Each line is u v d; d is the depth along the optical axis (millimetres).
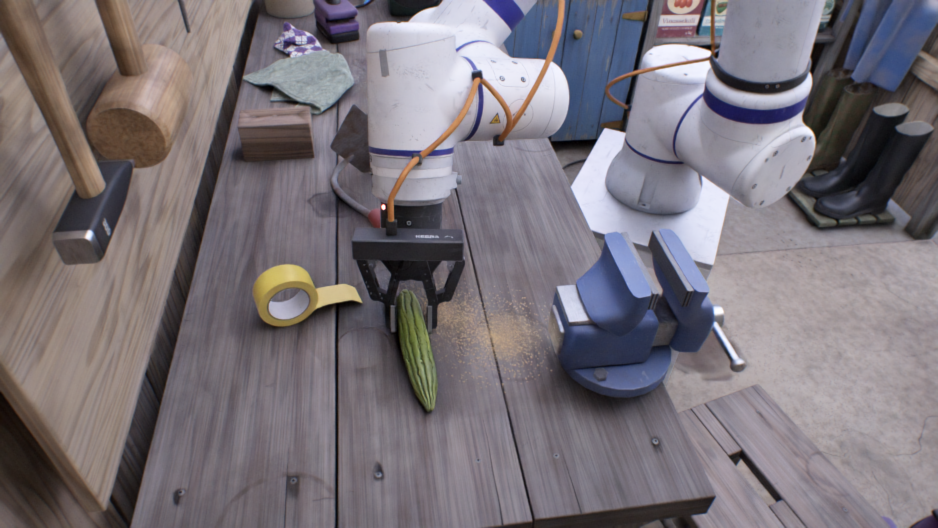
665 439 728
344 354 802
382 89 693
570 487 678
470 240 982
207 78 1015
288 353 800
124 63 545
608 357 722
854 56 2550
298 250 948
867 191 2448
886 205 2508
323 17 1495
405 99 688
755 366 1966
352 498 659
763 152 1013
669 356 753
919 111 2471
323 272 914
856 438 1783
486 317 862
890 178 2405
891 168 2374
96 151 586
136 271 661
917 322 2139
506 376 786
